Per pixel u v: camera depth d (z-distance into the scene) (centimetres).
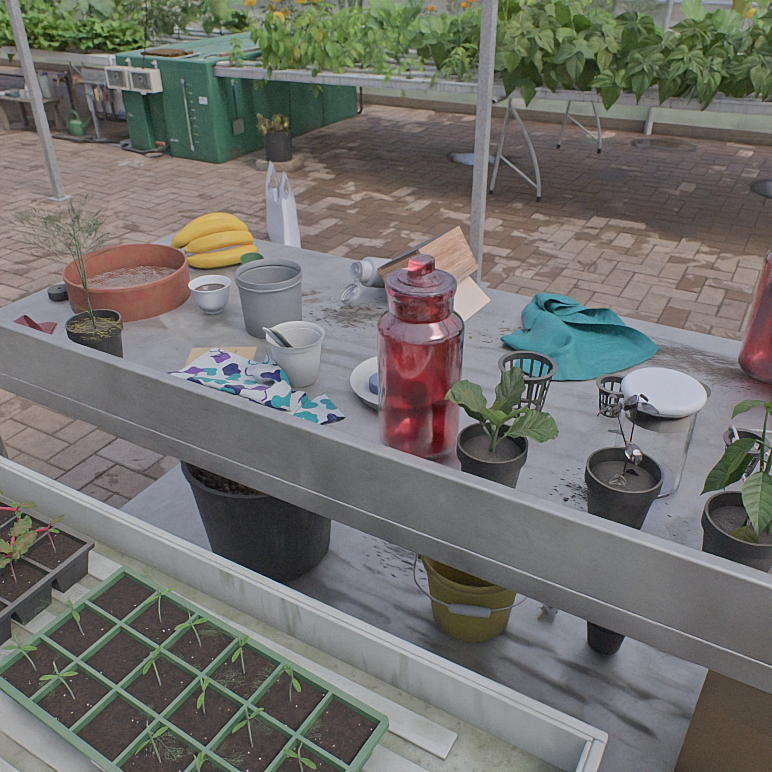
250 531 152.8
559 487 97.4
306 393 116.5
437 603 148.4
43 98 630.1
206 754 74.6
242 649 86.3
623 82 389.4
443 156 571.5
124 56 552.6
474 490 82.6
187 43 605.7
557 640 150.6
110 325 124.8
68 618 90.2
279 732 77.3
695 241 409.7
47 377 117.7
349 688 87.1
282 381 116.2
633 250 398.8
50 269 383.9
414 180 515.4
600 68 391.3
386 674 87.4
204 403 100.1
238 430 99.1
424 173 530.7
